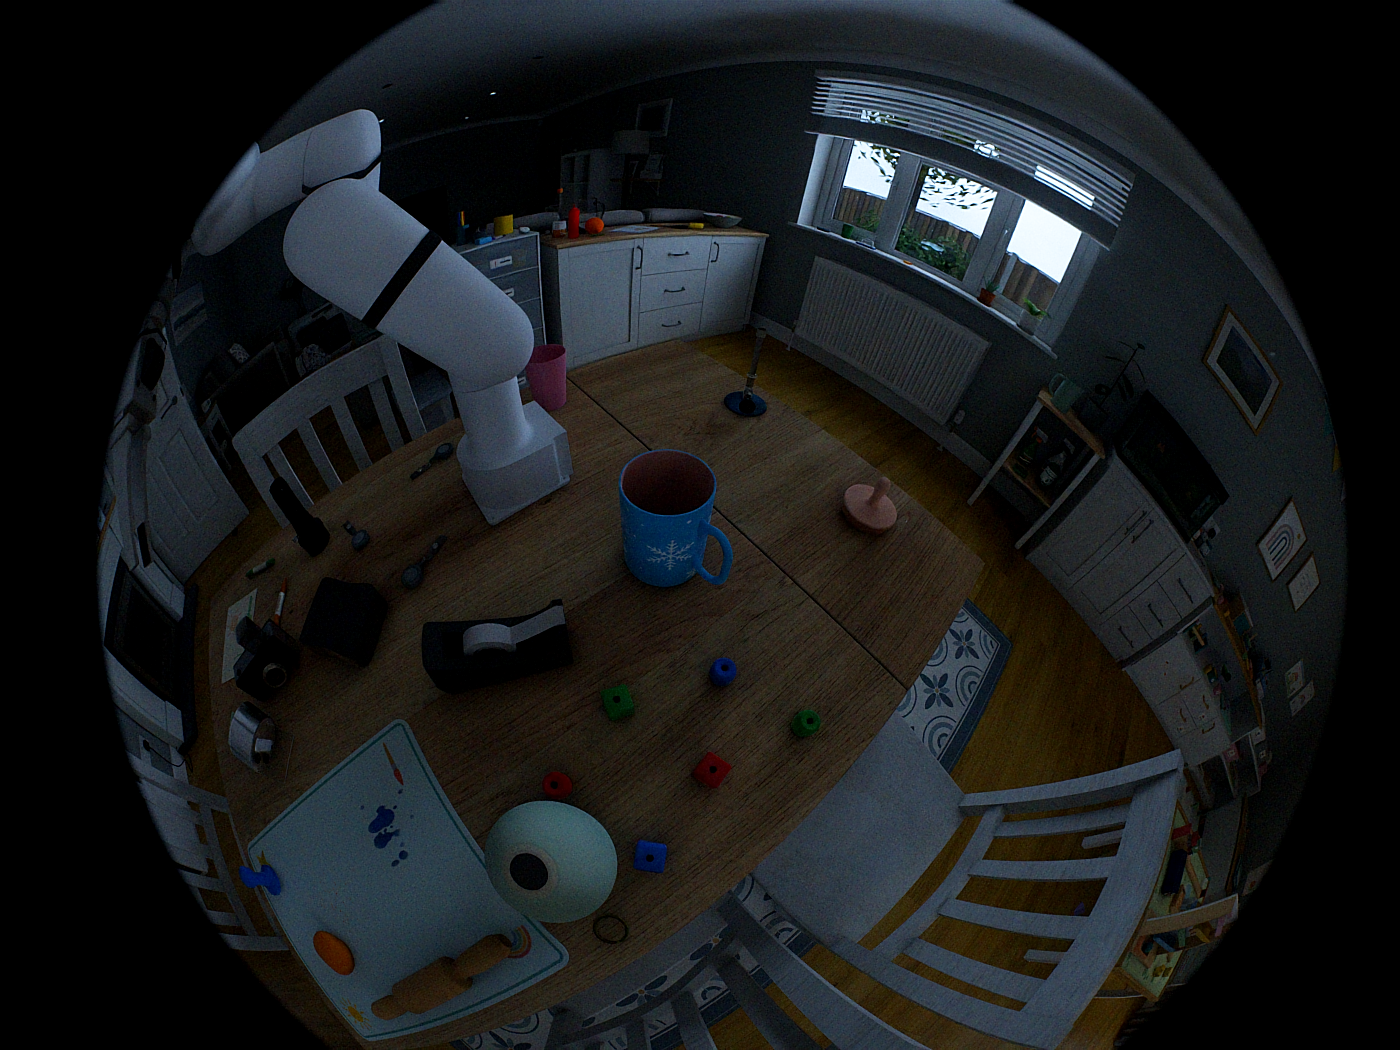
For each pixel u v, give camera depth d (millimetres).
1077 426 1225
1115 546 1232
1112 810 264
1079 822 305
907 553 534
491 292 216
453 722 312
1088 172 549
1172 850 362
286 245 62
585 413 612
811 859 517
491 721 323
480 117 1819
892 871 506
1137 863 152
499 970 172
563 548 453
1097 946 103
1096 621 1444
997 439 1872
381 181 1745
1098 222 658
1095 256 891
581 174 2496
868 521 523
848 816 566
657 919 244
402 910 176
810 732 348
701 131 1797
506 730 322
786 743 361
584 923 229
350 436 506
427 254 153
